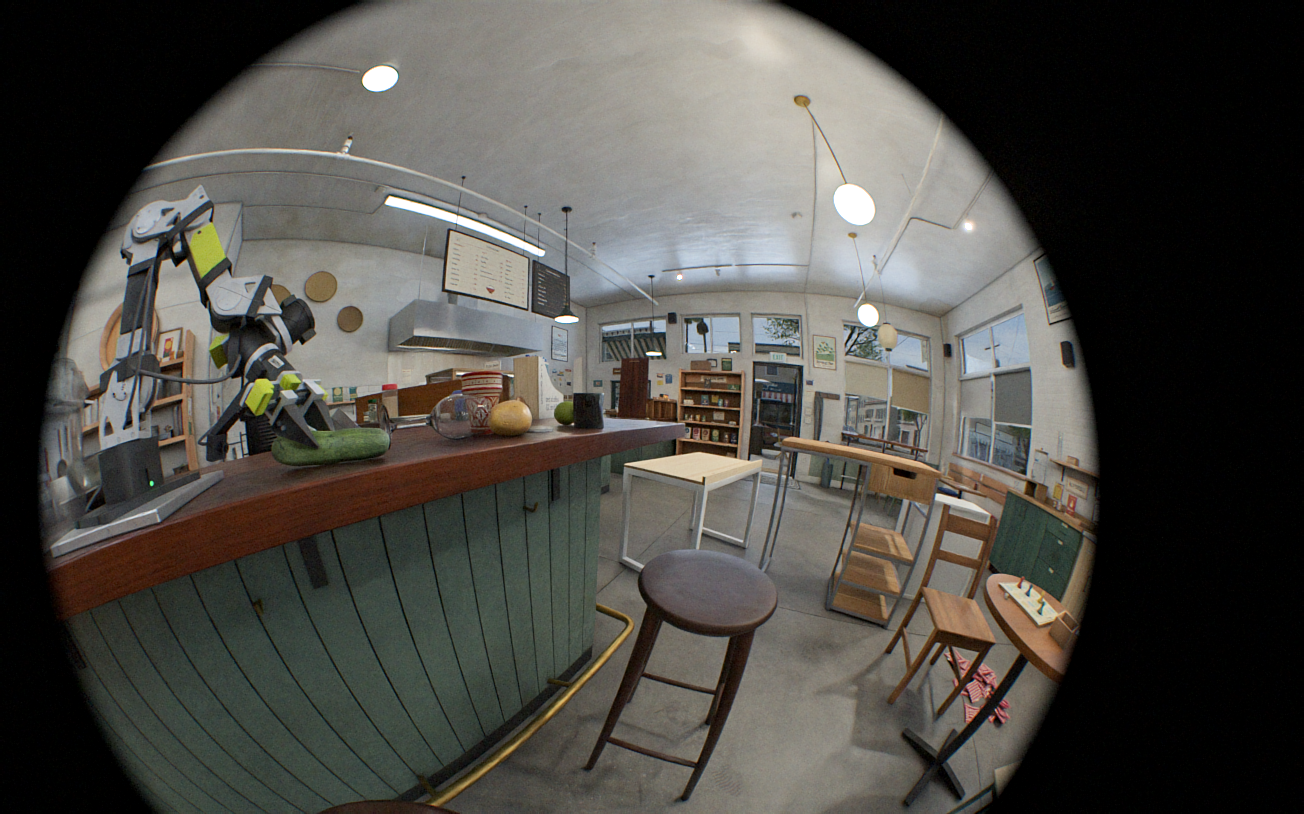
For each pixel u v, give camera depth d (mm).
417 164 1418
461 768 679
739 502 3459
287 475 242
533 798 605
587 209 2535
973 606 412
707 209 2209
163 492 116
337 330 2697
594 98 878
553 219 2762
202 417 1224
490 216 2586
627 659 1251
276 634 306
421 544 542
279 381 223
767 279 3602
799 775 502
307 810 235
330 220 1765
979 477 1402
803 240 2173
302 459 266
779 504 3341
